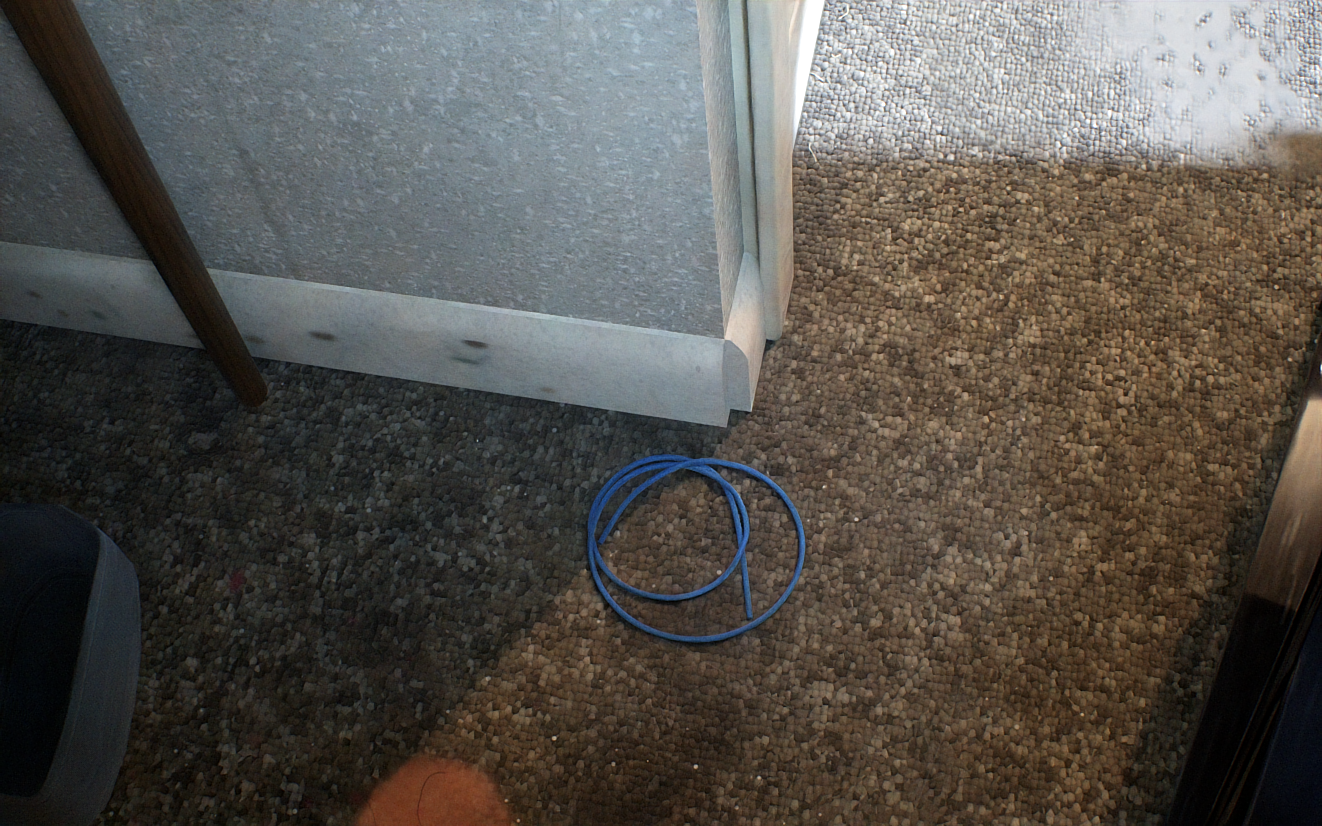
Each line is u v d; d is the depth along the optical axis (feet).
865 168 4.204
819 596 3.672
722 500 3.800
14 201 3.742
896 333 3.971
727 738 3.535
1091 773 3.432
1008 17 4.409
